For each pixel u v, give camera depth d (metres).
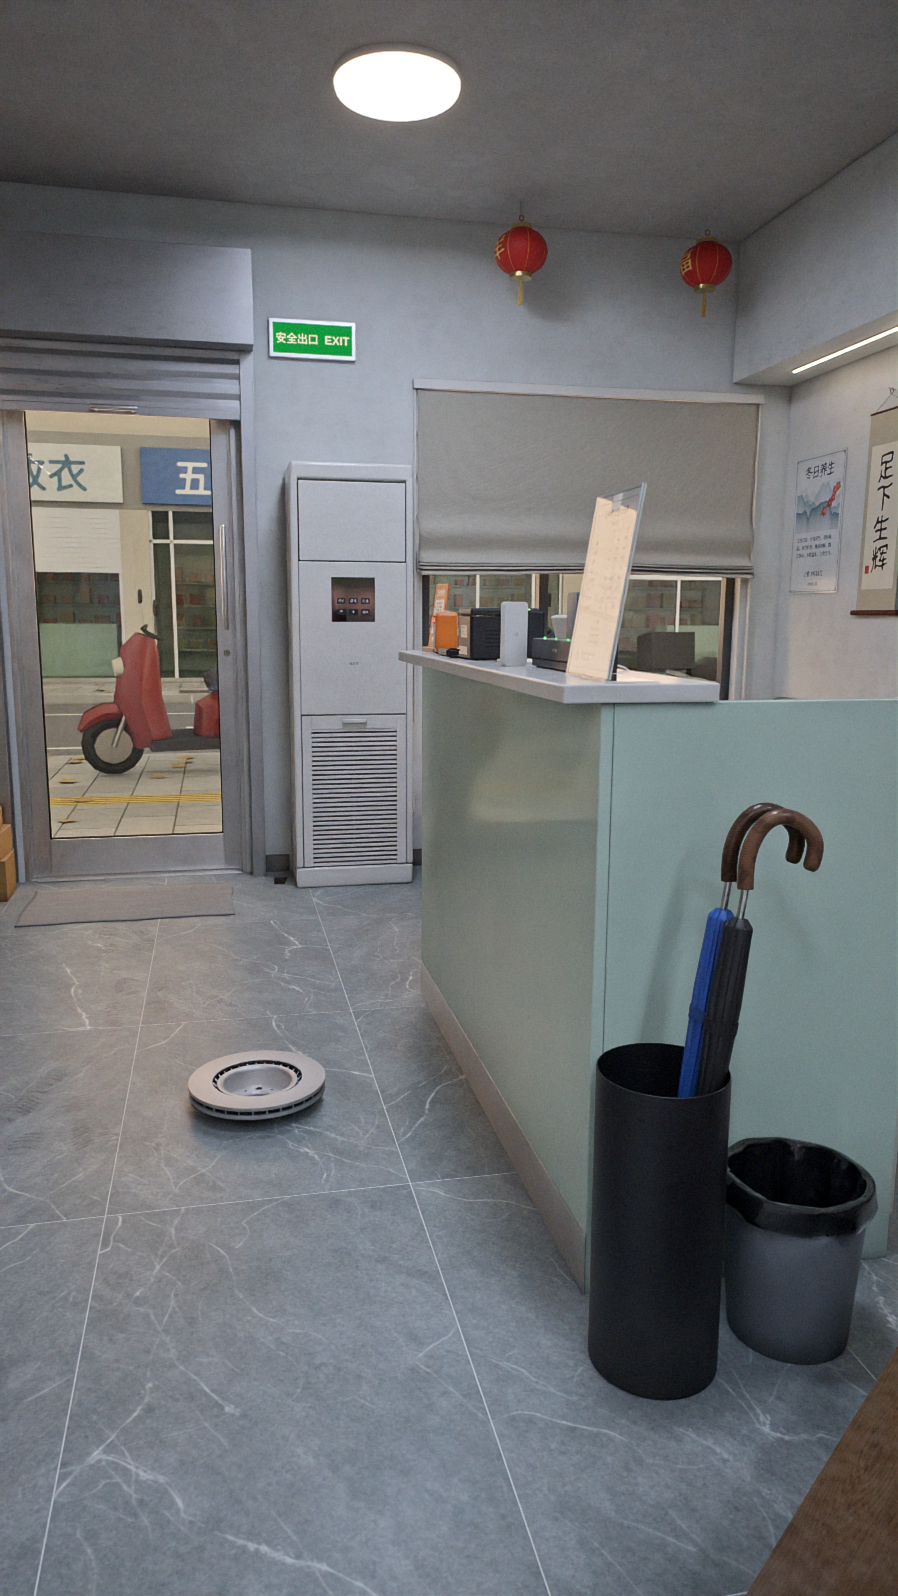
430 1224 2.056
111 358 4.280
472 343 4.626
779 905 1.798
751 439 4.920
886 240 3.769
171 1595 1.290
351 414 4.574
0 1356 1.695
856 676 4.510
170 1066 2.762
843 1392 1.626
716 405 4.860
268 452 4.532
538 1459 1.493
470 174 4.056
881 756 1.789
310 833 4.512
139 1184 2.196
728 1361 1.689
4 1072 2.726
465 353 4.627
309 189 4.208
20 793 4.563
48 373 4.245
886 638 4.303
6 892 4.314
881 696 4.346
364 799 4.537
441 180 4.113
